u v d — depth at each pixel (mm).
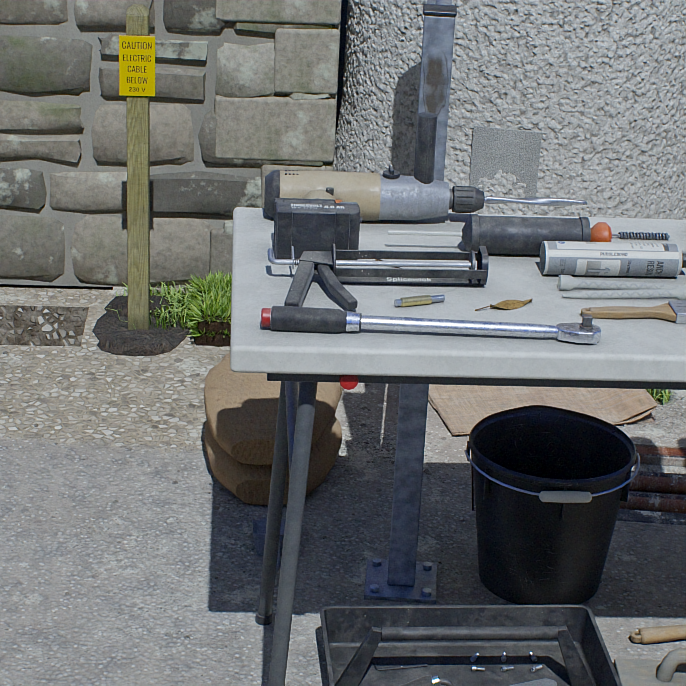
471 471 3667
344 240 2623
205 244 4482
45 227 4438
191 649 3002
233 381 3538
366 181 2780
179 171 4418
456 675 2960
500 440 3288
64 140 4357
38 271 4485
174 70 4311
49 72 4289
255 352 2335
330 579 3236
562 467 3323
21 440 3700
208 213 4454
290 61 4302
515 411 3297
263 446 3421
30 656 2960
